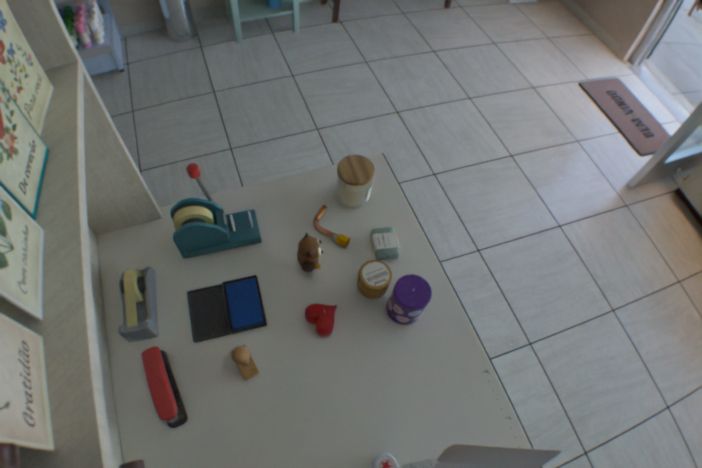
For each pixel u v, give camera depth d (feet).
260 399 2.371
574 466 4.936
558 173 7.130
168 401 2.162
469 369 2.487
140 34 8.660
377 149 7.209
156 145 7.117
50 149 1.484
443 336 2.578
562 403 5.301
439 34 8.903
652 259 6.385
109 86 7.835
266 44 8.508
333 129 7.396
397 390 2.418
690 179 6.584
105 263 2.736
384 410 2.364
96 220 2.695
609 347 5.673
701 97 8.621
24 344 1.042
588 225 6.637
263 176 6.859
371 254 2.830
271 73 8.062
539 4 9.867
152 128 7.305
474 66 8.413
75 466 1.002
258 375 2.433
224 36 8.624
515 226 6.564
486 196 6.819
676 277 6.251
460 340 2.569
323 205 2.952
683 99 8.479
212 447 2.244
